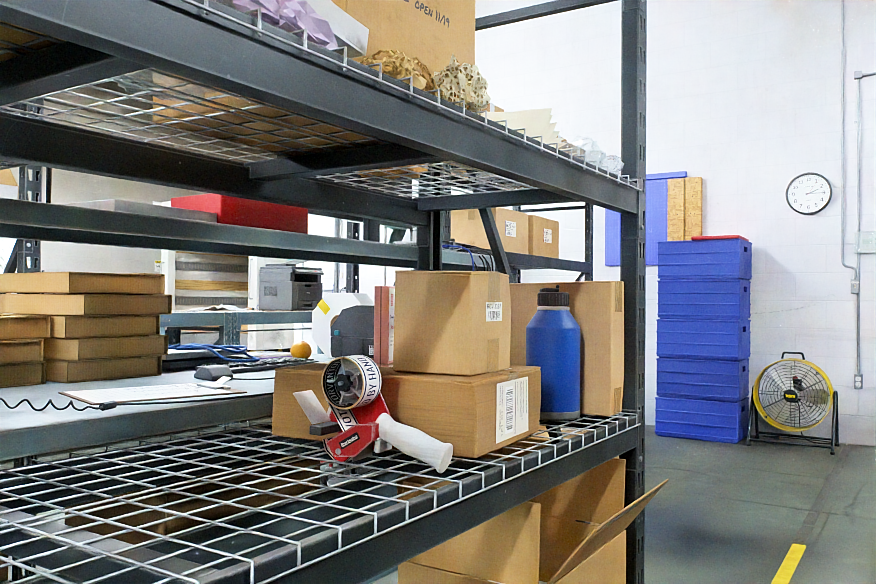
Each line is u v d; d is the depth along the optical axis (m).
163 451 1.261
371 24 1.058
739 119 5.747
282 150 1.419
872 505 3.671
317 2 0.884
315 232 8.053
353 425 1.186
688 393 5.433
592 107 6.390
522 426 1.359
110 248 11.884
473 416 1.189
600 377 1.659
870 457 4.835
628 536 1.720
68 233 1.539
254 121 1.183
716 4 5.855
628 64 1.741
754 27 5.701
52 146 1.151
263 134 1.284
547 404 1.577
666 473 4.332
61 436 1.211
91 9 0.584
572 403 1.586
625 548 1.617
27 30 0.781
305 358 2.355
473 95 1.136
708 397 5.360
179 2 0.654
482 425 1.208
